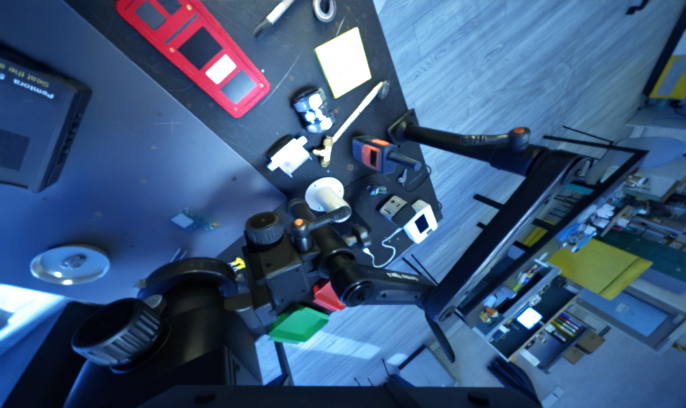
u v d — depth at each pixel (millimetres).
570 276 3595
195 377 117
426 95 1358
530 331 3330
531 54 1620
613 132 3414
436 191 1943
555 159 246
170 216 334
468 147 330
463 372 4455
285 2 267
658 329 3661
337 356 2774
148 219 322
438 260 2737
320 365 2668
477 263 276
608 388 3531
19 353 871
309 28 299
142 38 234
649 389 3354
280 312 586
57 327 892
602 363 3712
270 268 227
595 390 3578
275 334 588
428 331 4249
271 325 577
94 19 214
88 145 254
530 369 4053
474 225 2712
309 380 2742
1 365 882
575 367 3821
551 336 4188
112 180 280
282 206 422
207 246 387
